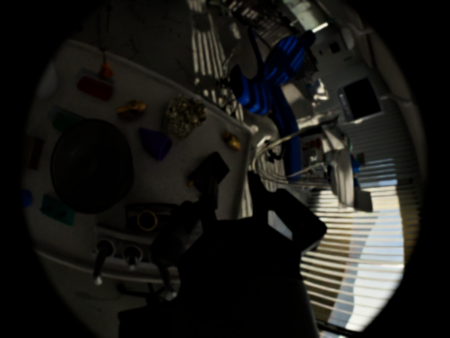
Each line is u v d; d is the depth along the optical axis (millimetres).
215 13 1697
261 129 1502
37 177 92
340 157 534
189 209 119
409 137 1083
